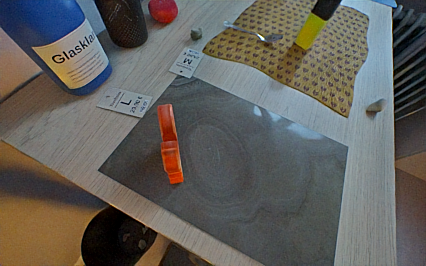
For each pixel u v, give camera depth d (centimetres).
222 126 30.0
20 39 20.5
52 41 21.7
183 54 36.8
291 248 22.8
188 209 23.6
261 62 38.3
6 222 39.2
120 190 24.0
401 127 115.7
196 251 21.7
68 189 52.0
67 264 70.0
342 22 49.2
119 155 25.9
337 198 26.4
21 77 30.1
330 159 29.3
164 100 31.1
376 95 37.5
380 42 46.8
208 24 42.6
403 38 85.6
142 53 35.9
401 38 85.9
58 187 48.2
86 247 62.7
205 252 21.8
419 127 104.1
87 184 23.9
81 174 24.4
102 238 73.1
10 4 18.1
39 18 19.8
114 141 27.0
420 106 109.8
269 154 28.5
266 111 32.4
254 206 24.7
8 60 27.6
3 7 18.2
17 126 26.5
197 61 36.3
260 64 38.0
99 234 71.1
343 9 52.1
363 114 34.7
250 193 25.4
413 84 98.9
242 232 23.1
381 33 48.8
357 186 27.8
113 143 26.8
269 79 36.4
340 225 24.9
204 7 45.6
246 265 21.6
